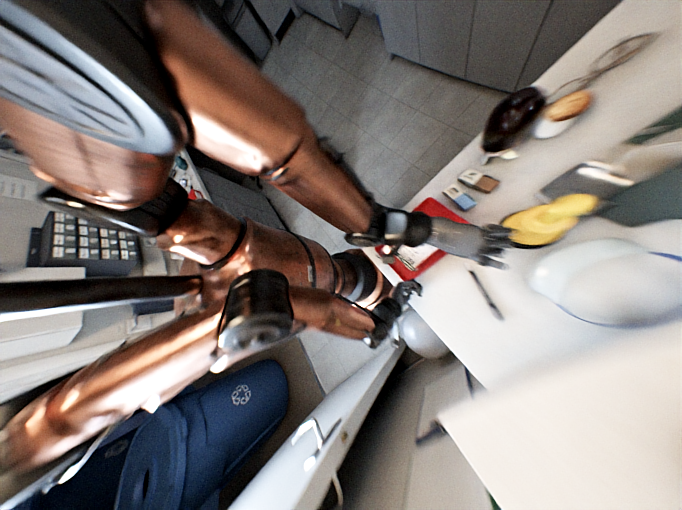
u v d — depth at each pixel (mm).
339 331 364
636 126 473
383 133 1774
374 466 725
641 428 166
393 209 343
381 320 476
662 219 396
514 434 192
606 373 173
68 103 119
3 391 932
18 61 105
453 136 1464
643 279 438
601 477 172
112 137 139
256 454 2058
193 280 463
